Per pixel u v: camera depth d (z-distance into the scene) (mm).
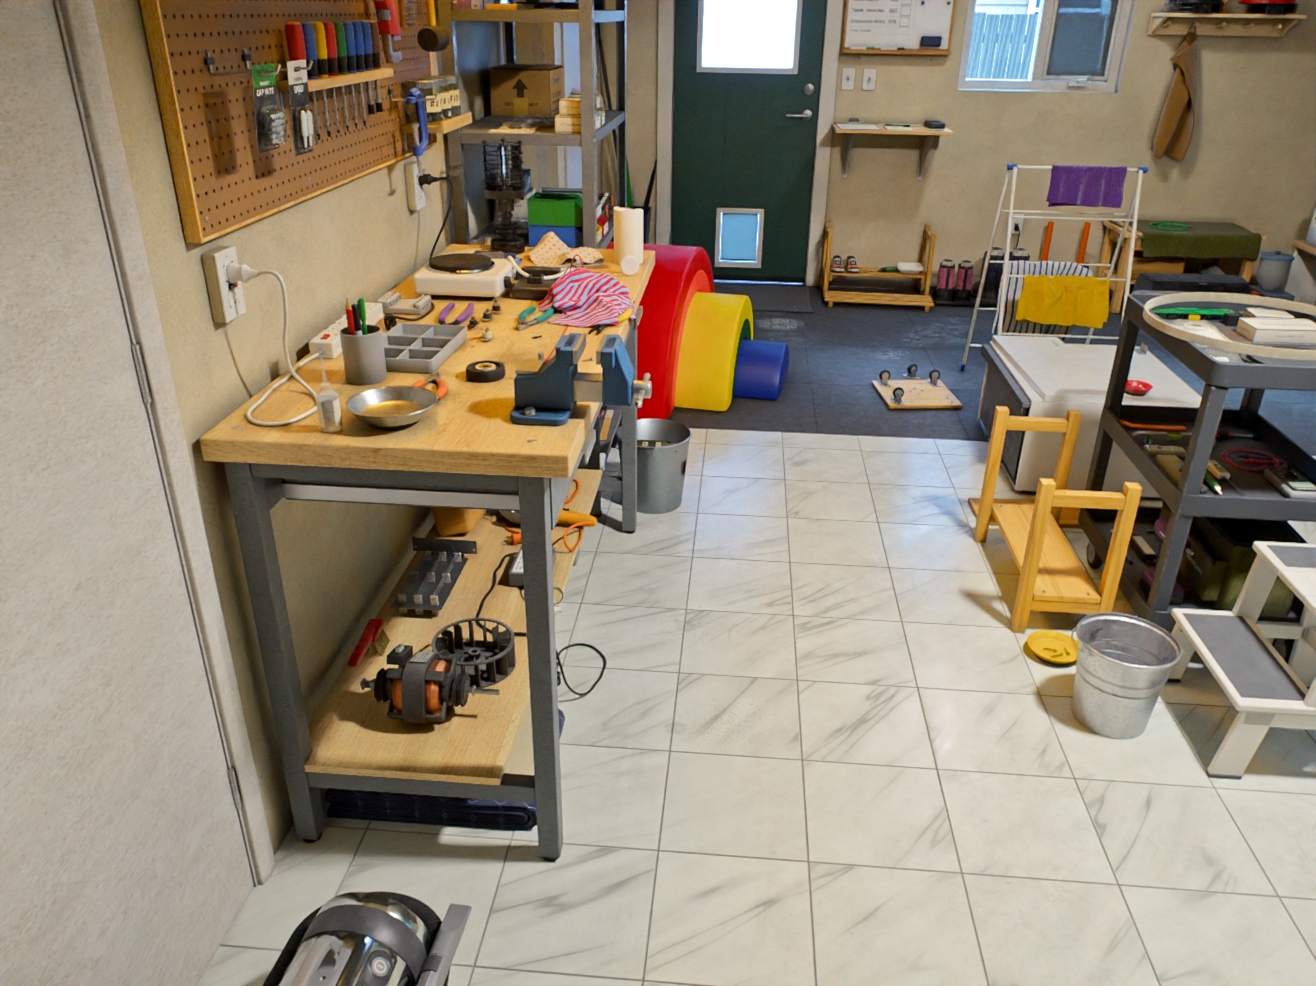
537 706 1837
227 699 1764
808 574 3045
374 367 1848
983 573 3065
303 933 1643
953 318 5619
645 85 5823
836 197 6005
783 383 4506
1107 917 1902
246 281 1671
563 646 2685
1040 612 2869
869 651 2683
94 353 1376
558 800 1944
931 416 4251
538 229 2988
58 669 1333
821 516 3396
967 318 5623
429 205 2793
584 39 2729
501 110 3280
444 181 2921
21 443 1243
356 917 1561
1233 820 2138
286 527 1993
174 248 1553
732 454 3859
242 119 1689
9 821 1255
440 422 1696
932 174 5902
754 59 5727
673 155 5981
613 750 2312
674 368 4163
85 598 1382
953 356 4997
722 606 2876
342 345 1834
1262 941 1858
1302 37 5433
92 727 1412
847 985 1762
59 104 1282
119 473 1445
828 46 5638
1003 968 1798
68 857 1373
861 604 2895
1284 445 2746
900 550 3189
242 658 1837
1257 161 5721
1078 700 2410
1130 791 2212
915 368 4681
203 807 1728
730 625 2787
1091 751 2331
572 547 2751
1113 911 1915
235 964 1784
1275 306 2708
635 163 6018
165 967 1632
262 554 1743
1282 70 5510
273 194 1813
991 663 2641
